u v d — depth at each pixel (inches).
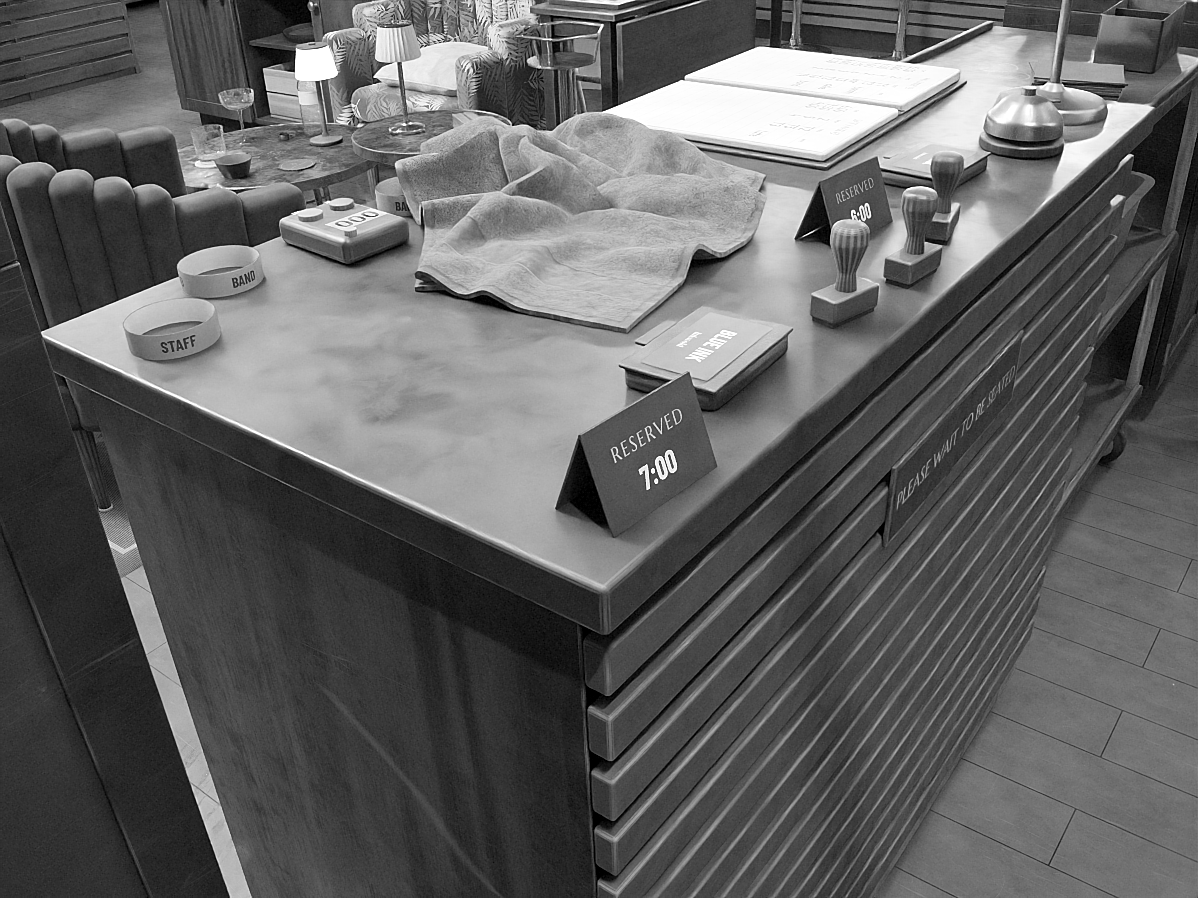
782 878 39.73
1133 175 77.62
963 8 210.10
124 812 30.73
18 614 26.59
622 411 23.12
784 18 233.45
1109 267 76.20
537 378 29.18
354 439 26.80
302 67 113.09
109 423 33.73
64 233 75.66
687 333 29.58
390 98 134.12
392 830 34.23
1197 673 69.48
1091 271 50.87
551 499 24.30
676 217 38.14
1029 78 68.45
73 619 27.60
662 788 27.96
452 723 28.79
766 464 25.94
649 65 121.50
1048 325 46.91
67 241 75.94
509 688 26.32
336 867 38.68
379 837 35.11
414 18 144.00
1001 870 57.62
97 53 226.25
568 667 24.44
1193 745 64.35
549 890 29.69
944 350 36.02
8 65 212.36
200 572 34.43
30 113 208.89
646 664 25.89
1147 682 69.01
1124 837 59.00
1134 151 85.34
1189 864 57.27
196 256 36.12
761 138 45.34
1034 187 41.04
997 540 51.12
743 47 136.07
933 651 47.29
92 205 75.56
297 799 38.01
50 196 74.38
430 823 32.32
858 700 40.05
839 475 32.47
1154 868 57.19
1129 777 62.55
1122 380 89.09
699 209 37.94
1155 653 71.24
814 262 35.35
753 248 36.54
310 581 30.12
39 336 24.70
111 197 75.45
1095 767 63.31
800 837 39.36
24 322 24.32
